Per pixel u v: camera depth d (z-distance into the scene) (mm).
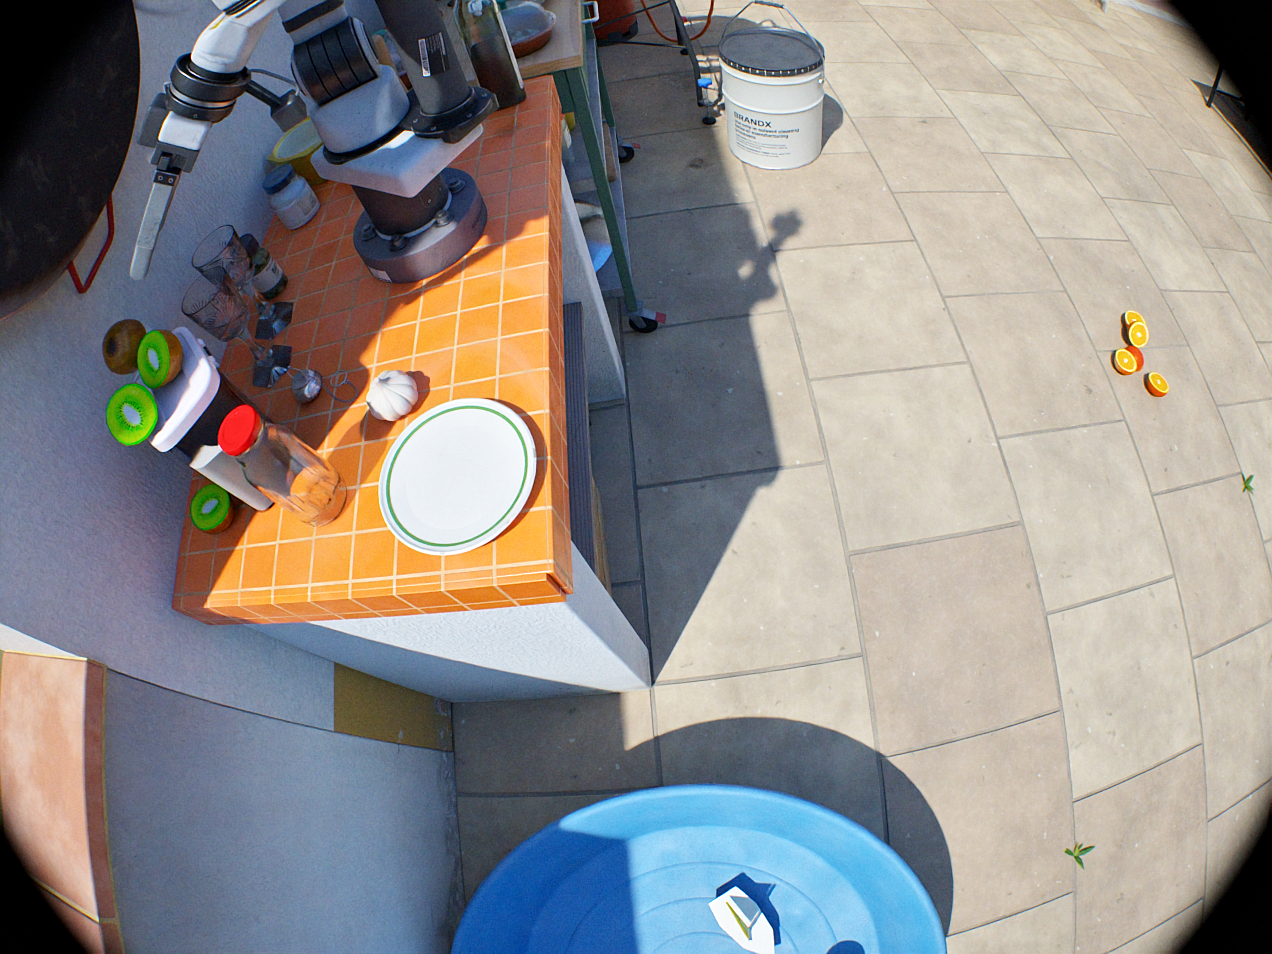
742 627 1367
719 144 2035
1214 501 1251
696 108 2152
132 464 574
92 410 510
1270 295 1468
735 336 1678
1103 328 1526
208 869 536
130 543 557
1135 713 1100
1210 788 950
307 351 728
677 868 1149
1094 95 2032
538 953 1097
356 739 969
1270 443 1263
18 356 394
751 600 1389
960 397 1508
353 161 586
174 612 614
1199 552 1210
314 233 835
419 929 969
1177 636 1143
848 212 1819
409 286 741
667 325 1728
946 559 1351
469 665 986
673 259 1824
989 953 947
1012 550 1329
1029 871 1013
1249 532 1185
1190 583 1186
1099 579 1254
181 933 442
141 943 375
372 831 934
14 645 436
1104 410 1424
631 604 1426
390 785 1038
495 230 758
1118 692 1133
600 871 1167
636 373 1674
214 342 745
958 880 1046
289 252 828
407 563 587
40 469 427
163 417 487
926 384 1538
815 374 1596
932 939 833
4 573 362
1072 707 1149
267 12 294
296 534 620
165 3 513
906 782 1166
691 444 1566
